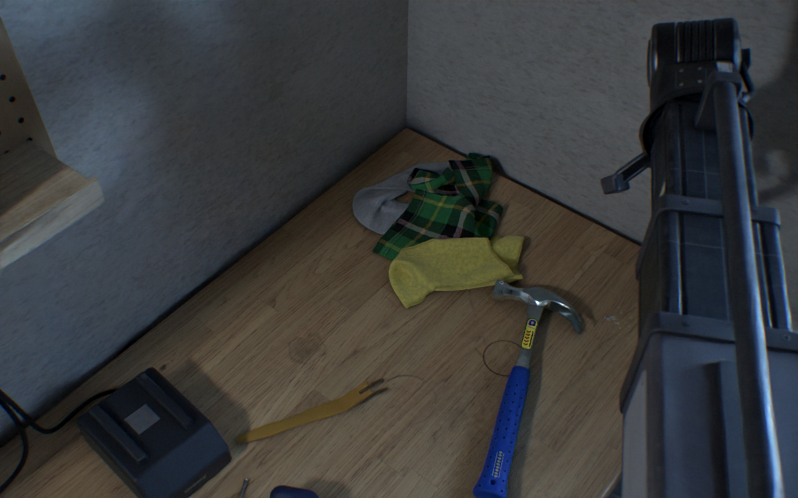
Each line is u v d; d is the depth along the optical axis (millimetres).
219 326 1169
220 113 1088
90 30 871
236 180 1181
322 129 1288
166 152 1044
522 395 1067
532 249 1267
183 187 1101
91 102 916
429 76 1375
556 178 1329
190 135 1063
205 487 1009
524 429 1063
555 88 1222
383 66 1337
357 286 1218
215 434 1004
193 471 986
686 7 1019
